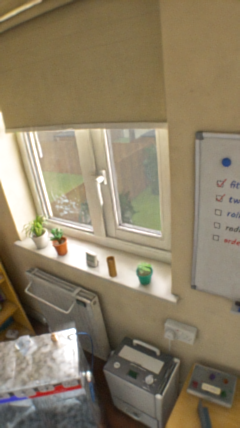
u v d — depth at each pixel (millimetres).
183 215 862
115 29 762
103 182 1220
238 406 980
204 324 1068
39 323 2134
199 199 787
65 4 802
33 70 1020
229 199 732
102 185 1261
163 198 1109
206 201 777
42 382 875
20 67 1048
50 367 927
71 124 1052
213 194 753
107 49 811
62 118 1070
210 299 979
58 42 892
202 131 689
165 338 1277
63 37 871
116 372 1184
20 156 1467
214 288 926
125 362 1227
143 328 1337
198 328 1102
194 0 532
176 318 1148
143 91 826
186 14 556
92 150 1177
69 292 1383
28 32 937
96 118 980
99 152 1171
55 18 849
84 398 1178
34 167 1491
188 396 1053
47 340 1040
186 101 670
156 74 773
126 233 1334
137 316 1308
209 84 615
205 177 741
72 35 849
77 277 1431
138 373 1165
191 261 939
